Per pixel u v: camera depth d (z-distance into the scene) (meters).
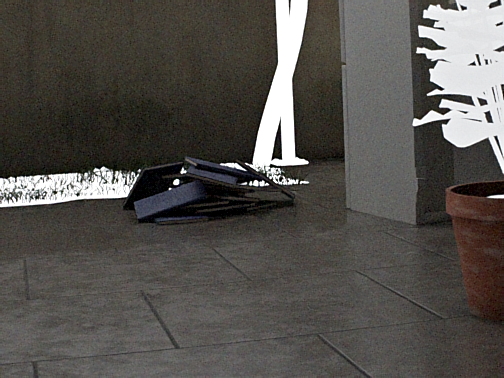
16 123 3.855
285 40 3.858
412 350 1.340
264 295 1.714
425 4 2.348
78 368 1.324
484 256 1.451
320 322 1.515
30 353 1.403
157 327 1.527
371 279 1.799
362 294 1.686
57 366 1.335
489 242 1.438
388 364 1.284
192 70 3.993
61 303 1.712
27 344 1.451
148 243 2.282
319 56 4.108
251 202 2.734
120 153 3.961
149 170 2.759
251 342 1.422
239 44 4.026
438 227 2.319
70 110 3.899
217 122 4.038
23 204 3.057
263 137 3.896
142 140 3.976
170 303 1.684
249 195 3.055
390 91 2.425
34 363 1.352
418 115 2.345
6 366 1.340
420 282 1.753
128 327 1.534
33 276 1.953
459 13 1.551
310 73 4.106
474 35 1.327
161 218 2.585
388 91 2.434
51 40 3.854
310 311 1.587
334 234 2.293
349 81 2.614
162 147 3.997
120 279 1.896
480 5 1.351
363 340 1.404
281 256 2.058
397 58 2.381
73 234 2.454
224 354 1.367
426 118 1.524
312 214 2.613
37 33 3.839
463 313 1.521
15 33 3.819
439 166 2.401
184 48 3.977
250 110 4.064
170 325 1.537
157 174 2.802
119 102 3.940
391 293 1.682
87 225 2.591
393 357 1.313
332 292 1.712
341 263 1.957
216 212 2.727
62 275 1.953
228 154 4.061
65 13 3.856
